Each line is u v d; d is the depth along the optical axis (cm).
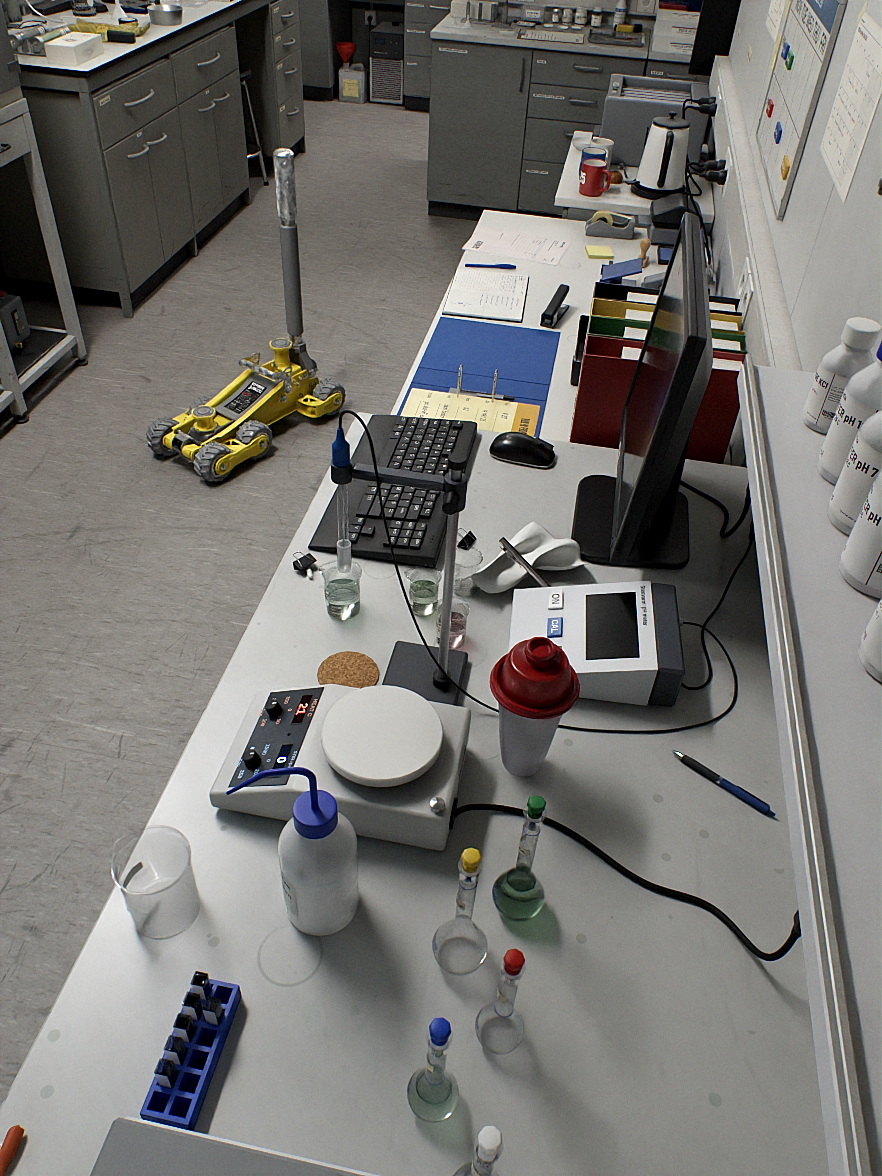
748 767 110.0
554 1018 86.2
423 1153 77.2
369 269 439.7
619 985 88.9
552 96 443.3
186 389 345.7
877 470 71.5
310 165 553.5
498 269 261.2
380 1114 79.3
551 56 432.3
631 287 178.2
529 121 452.6
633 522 120.0
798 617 68.2
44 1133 76.9
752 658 124.1
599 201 291.8
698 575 136.9
